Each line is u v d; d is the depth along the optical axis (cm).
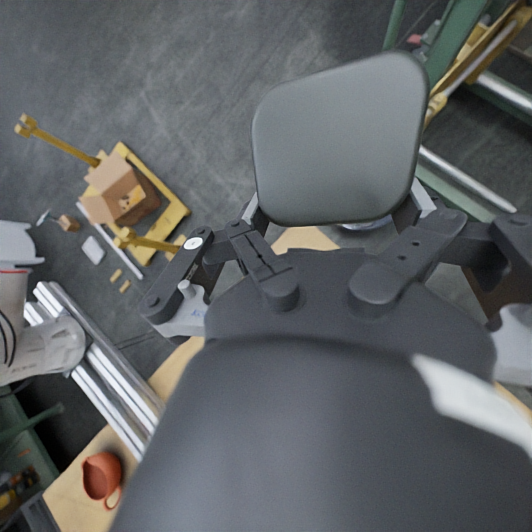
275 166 10.7
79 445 167.3
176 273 9.0
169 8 149.2
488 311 7.7
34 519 139.8
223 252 11.6
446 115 105.7
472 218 96.0
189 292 8.5
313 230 46.0
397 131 8.8
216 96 139.2
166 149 149.2
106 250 162.8
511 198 98.8
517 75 98.8
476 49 74.9
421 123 8.5
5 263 162.8
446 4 106.4
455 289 103.8
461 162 103.8
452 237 7.7
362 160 9.6
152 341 150.8
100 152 164.3
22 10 189.6
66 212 174.1
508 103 93.4
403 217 10.9
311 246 46.0
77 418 168.3
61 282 174.9
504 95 89.0
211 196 139.5
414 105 8.3
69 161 173.6
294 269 8.0
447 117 105.6
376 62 8.1
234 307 7.2
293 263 8.2
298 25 125.4
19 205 188.9
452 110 105.1
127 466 58.5
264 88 130.5
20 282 45.5
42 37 182.6
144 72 154.6
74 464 63.5
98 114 165.8
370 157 9.4
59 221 166.0
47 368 51.9
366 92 8.5
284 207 11.5
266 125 10.1
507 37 75.9
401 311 6.0
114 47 162.0
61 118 176.2
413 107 8.3
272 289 6.3
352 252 8.2
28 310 64.6
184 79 145.7
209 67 140.7
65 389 172.1
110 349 58.7
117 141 160.8
